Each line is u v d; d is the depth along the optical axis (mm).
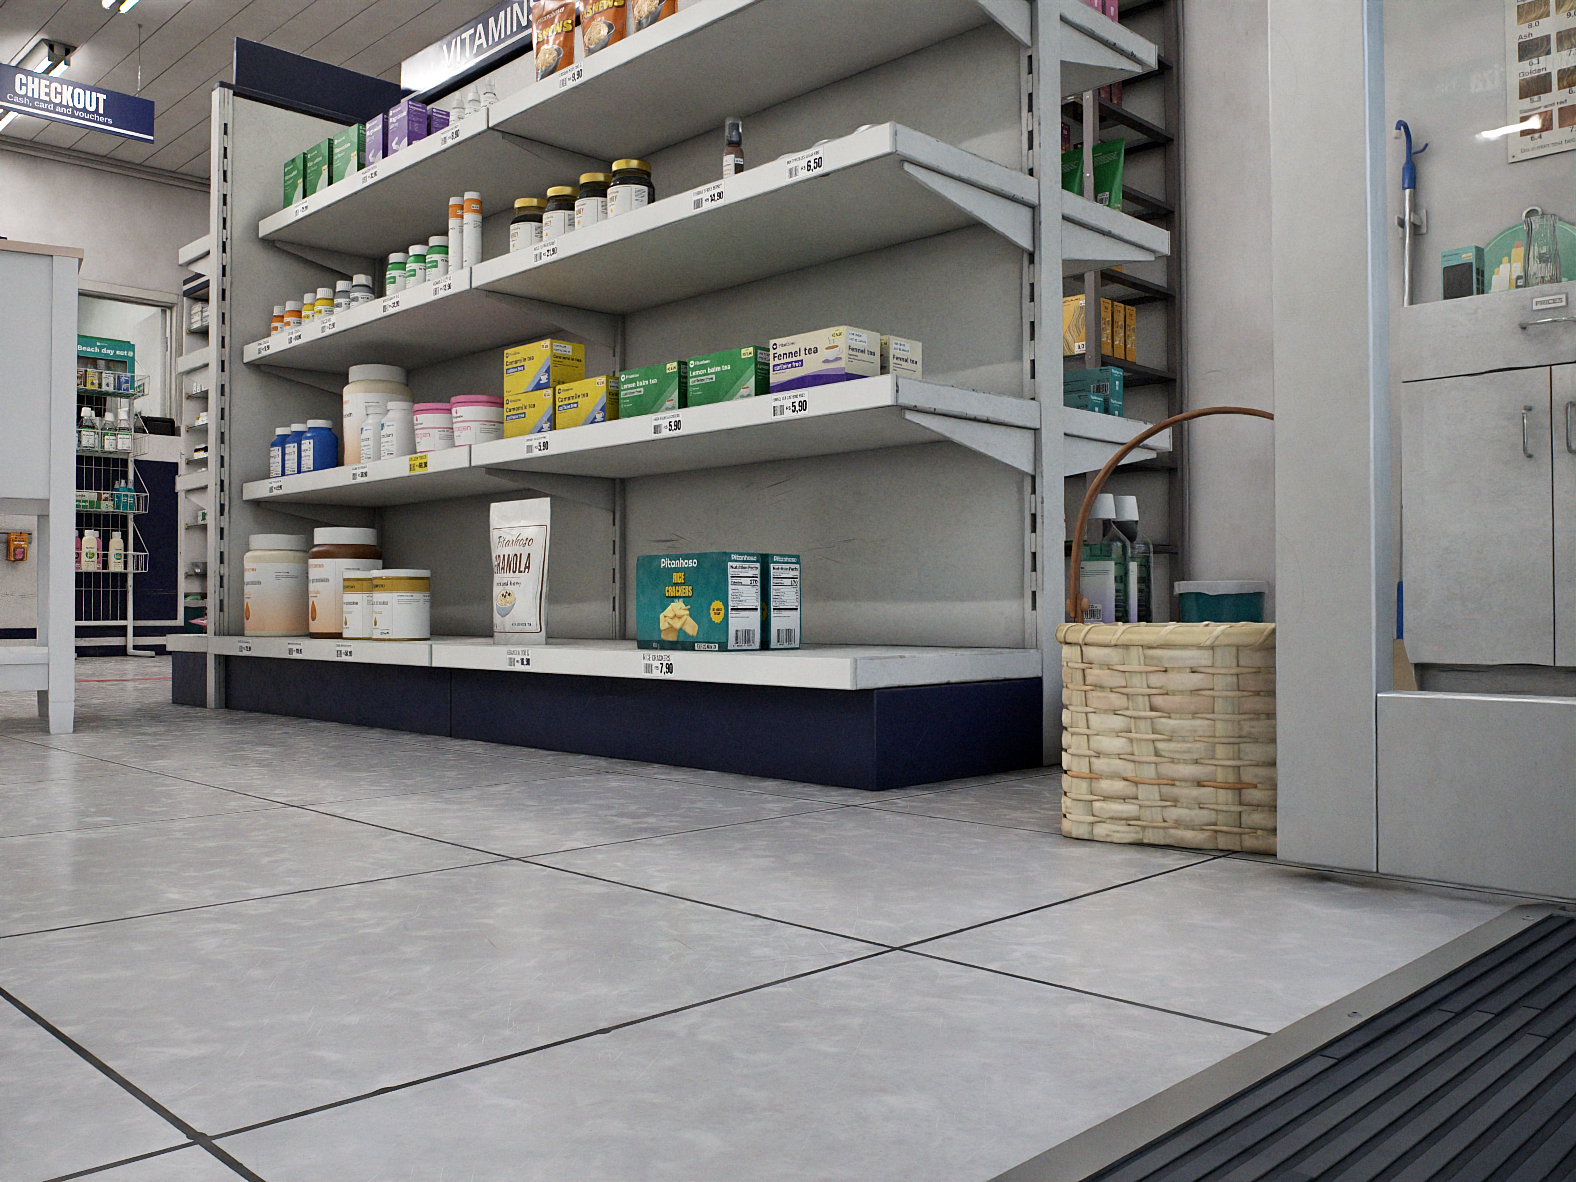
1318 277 972
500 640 2017
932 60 1854
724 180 1706
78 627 5778
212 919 862
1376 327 951
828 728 1520
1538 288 2669
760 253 1939
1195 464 3692
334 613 2428
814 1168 477
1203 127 3681
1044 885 966
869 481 1930
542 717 1923
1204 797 1091
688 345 2220
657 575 1738
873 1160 483
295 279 2866
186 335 8072
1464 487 2768
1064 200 1753
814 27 1794
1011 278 1755
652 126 2163
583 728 1853
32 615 5654
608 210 1932
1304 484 979
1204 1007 667
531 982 717
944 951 781
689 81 1978
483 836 1182
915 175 1548
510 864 1051
